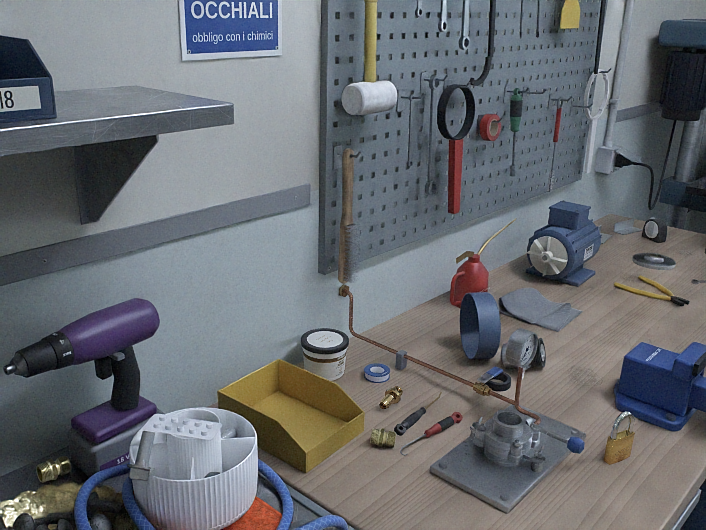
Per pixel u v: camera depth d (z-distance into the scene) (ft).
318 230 4.486
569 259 5.886
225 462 3.014
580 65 6.498
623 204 8.437
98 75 3.128
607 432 4.005
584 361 4.788
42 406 3.349
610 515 3.358
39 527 2.787
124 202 3.392
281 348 4.516
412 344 4.958
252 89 3.793
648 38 7.681
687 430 4.044
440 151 5.169
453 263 5.840
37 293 3.182
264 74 3.828
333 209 4.451
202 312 3.941
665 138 8.940
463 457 3.688
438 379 4.512
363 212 4.684
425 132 4.969
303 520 2.971
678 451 3.852
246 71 3.732
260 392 4.173
